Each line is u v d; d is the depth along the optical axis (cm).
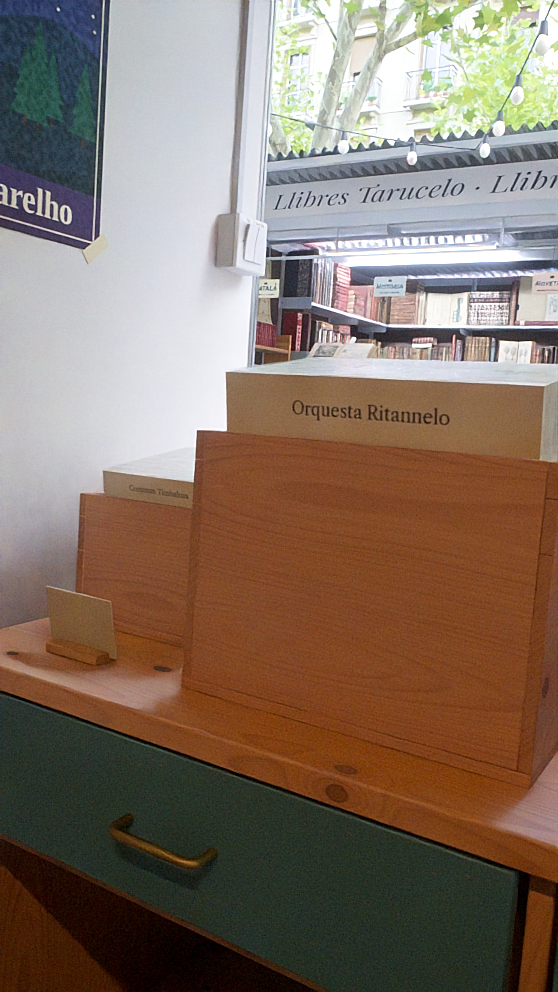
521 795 66.6
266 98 142.8
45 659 92.3
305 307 671.8
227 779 74.1
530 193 457.8
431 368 82.8
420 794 65.5
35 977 111.4
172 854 73.8
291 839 70.8
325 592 76.7
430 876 64.3
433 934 64.4
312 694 78.0
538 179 455.1
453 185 480.2
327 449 75.8
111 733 81.3
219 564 82.9
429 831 63.9
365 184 509.1
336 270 710.3
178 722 76.8
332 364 89.2
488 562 68.4
